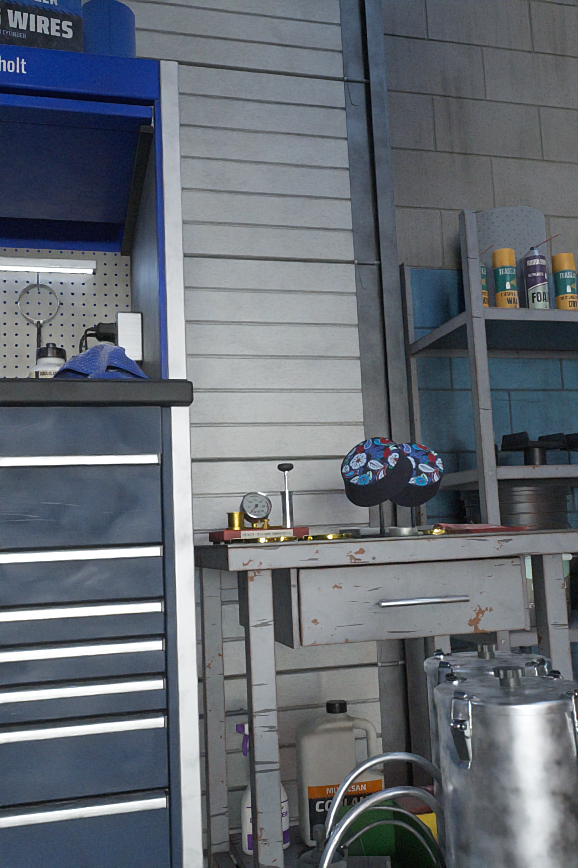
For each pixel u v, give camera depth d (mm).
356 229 2584
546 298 2358
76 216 1777
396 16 2796
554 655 1531
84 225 1996
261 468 2403
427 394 2631
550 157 2874
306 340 2493
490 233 2505
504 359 2718
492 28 2888
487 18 2889
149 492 1272
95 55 1364
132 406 1283
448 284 2705
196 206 2464
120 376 1314
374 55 2654
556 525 2265
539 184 2847
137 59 1382
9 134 1414
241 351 2437
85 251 1966
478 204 2775
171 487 1281
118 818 1196
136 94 1373
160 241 1352
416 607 1489
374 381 2529
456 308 2700
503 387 2703
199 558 1691
